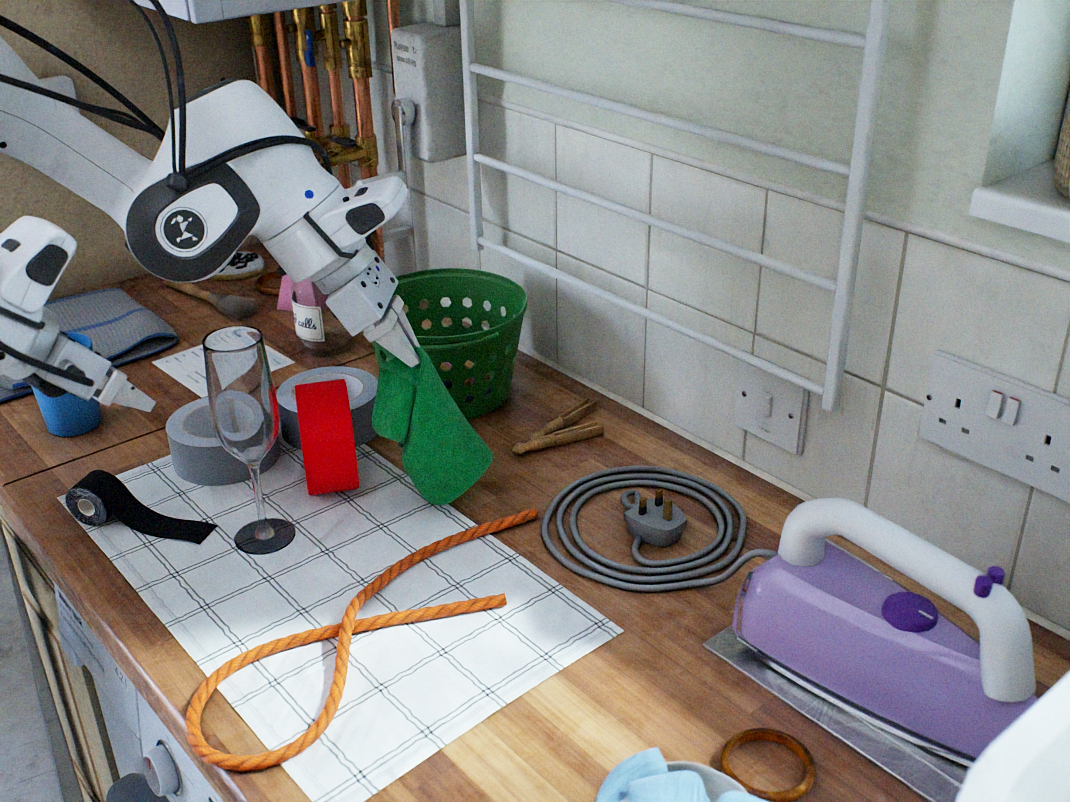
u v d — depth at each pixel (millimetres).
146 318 1491
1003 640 796
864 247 1004
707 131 1052
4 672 1167
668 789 775
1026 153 928
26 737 1088
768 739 870
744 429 1198
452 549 1087
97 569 1070
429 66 1301
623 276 1266
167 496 1173
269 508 1151
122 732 1285
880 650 863
